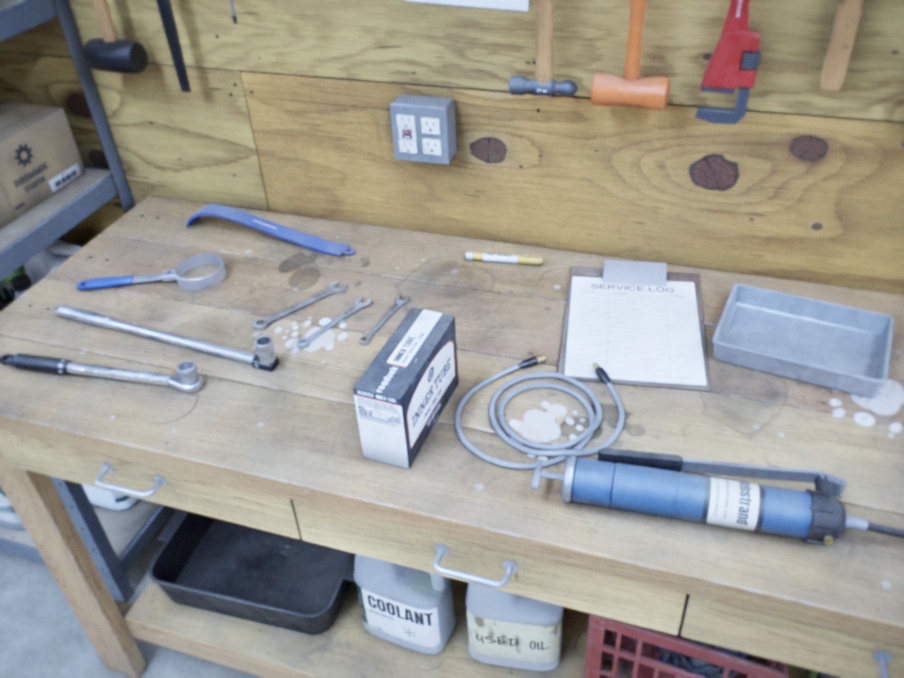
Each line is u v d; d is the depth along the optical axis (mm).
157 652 1932
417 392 1091
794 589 940
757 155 1323
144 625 1778
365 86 1474
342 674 1652
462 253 1552
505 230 1565
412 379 1067
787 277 1436
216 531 1953
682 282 1432
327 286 1484
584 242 1525
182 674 1884
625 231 1483
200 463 1150
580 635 1696
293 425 1197
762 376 1234
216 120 1627
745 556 979
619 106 1347
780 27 1199
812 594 934
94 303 1475
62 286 1525
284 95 1540
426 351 1112
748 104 1280
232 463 1142
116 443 1189
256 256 1580
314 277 1510
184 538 1870
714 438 1136
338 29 1425
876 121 1235
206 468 1153
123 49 1504
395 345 1126
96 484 1265
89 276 1549
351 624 1742
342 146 1568
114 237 1663
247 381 1281
